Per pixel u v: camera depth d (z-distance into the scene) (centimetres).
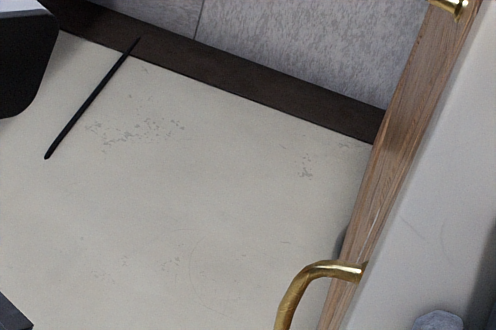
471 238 48.5
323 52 142.5
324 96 143.6
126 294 102.8
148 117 128.2
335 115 140.4
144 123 127.0
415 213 48.4
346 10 138.3
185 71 138.5
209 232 114.0
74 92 128.0
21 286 99.7
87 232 108.4
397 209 49.2
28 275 101.1
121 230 110.2
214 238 113.4
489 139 45.4
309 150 132.5
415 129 72.6
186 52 142.5
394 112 113.4
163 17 145.0
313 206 123.2
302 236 118.1
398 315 52.0
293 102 140.0
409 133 80.0
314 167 129.8
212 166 123.9
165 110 130.5
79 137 121.0
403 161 72.6
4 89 18.9
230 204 119.0
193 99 134.3
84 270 103.8
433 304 51.1
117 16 145.0
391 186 75.2
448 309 51.1
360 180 130.4
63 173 115.0
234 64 143.6
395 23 137.8
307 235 118.5
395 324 52.4
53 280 101.5
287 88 142.5
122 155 120.6
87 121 124.0
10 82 18.9
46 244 105.3
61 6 142.9
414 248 49.5
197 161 123.8
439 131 45.7
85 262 104.8
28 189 111.2
